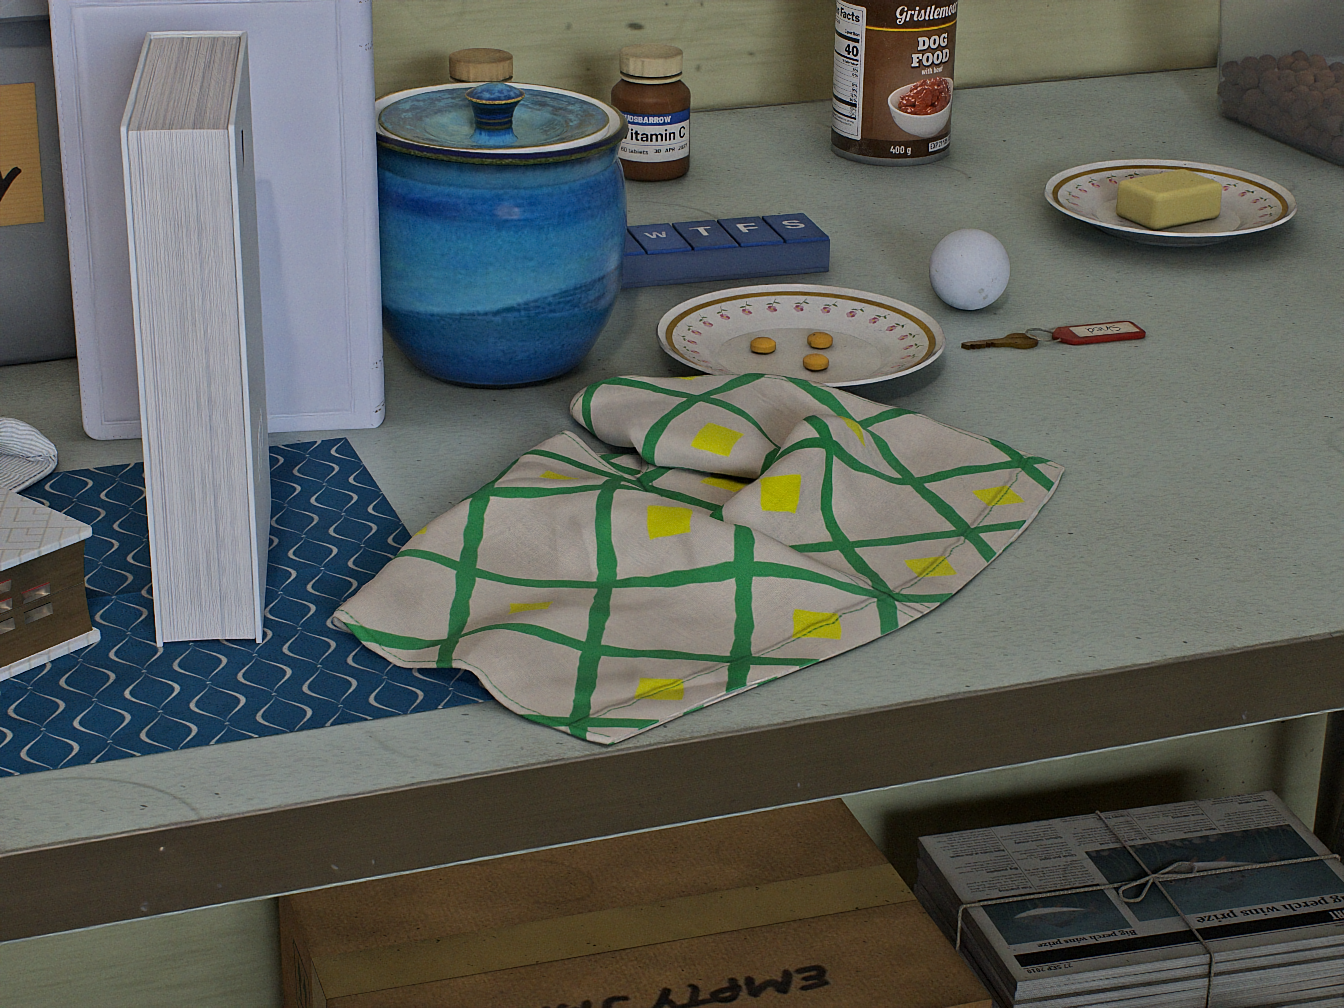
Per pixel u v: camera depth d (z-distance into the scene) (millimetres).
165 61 1074
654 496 1136
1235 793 2247
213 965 1970
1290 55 1799
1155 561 1155
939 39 1656
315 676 1046
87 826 943
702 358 1339
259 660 1058
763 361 1353
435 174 1263
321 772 980
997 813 2168
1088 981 1823
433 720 1017
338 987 1718
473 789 979
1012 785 2163
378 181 1289
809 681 1050
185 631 1068
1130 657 1072
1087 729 1067
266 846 959
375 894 1820
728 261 1508
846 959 1756
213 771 979
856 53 1660
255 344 1095
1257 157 1707
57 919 941
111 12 1182
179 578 1057
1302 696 1098
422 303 1288
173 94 1030
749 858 1869
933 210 1598
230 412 1032
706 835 1897
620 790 1001
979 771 1142
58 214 1316
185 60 1076
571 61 1798
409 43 1755
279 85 1207
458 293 1279
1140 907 1893
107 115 1200
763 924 1792
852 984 1731
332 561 1141
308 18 1197
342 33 1202
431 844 982
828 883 1839
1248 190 1599
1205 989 1848
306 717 1016
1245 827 1995
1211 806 2022
